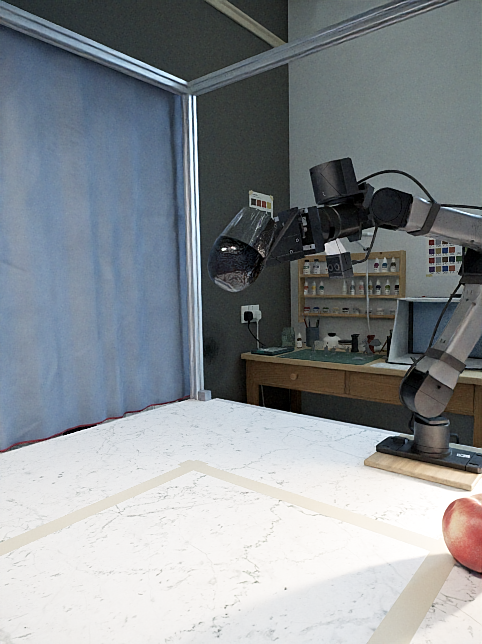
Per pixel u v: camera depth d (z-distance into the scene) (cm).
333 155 247.9
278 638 44.9
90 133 110.5
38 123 100.1
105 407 117.1
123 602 50.4
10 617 48.4
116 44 170.5
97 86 111.3
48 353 103.6
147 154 123.9
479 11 201.4
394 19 93.5
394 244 232.3
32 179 99.0
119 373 118.5
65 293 108.0
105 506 72.0
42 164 101.2
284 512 69.2
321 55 247.2
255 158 239.4
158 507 71.5
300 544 60.7
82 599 51.0
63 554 59.5
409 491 75.2
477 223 81.4
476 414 170.3
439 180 217.0
